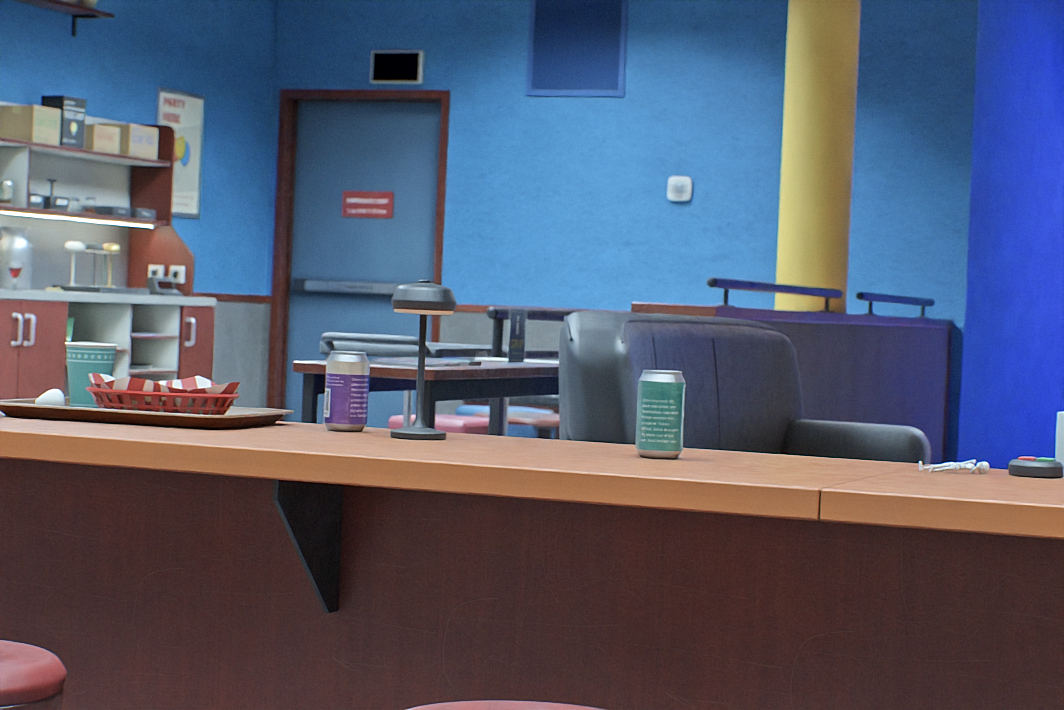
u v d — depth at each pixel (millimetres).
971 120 12311
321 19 13733
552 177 13195
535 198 13234
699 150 12871
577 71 13126
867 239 12523
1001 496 2751
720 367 6939
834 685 2986
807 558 2999
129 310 11425
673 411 3171
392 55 13512
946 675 2932
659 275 12961
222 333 13415
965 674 2923
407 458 2964
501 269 13313
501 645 3157
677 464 3081
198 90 13014
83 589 3403
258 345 13836
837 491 2751
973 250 12474
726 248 12816
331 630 3253
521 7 13261
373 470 2976
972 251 12448
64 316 10837
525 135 13255
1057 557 2880
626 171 13030
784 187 10563
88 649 3400
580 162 13132
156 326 11920
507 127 13296
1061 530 2654
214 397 3470
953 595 2929
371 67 13563
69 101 11421
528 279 13252
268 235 13869
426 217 13613
